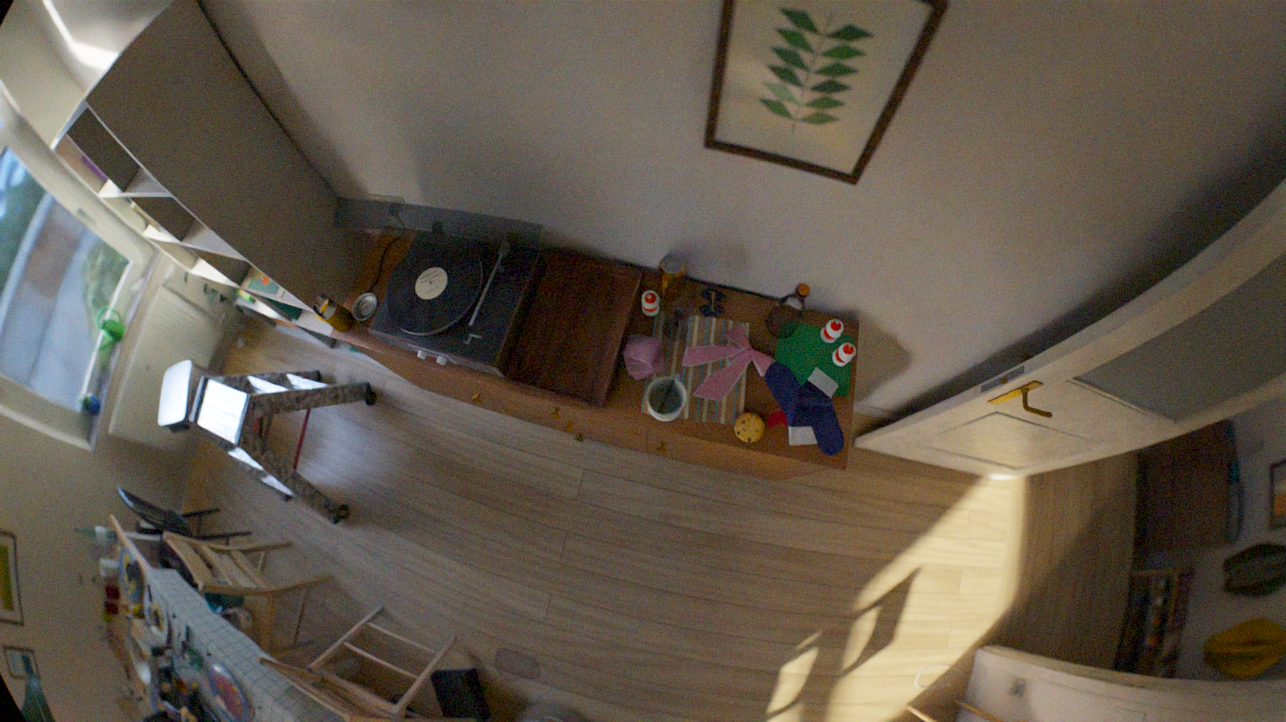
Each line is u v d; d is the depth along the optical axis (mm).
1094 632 1398
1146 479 1730
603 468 1851
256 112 734
